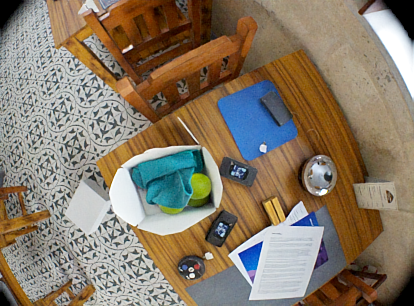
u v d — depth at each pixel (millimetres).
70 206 1236
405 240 491
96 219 1234
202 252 612
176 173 552
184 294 607
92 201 1238
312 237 610
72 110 1388
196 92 768
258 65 1071
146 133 623
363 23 326
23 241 1354
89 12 460
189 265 586
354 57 450
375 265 761
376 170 588
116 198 491
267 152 621
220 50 531
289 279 605
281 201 617
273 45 820
